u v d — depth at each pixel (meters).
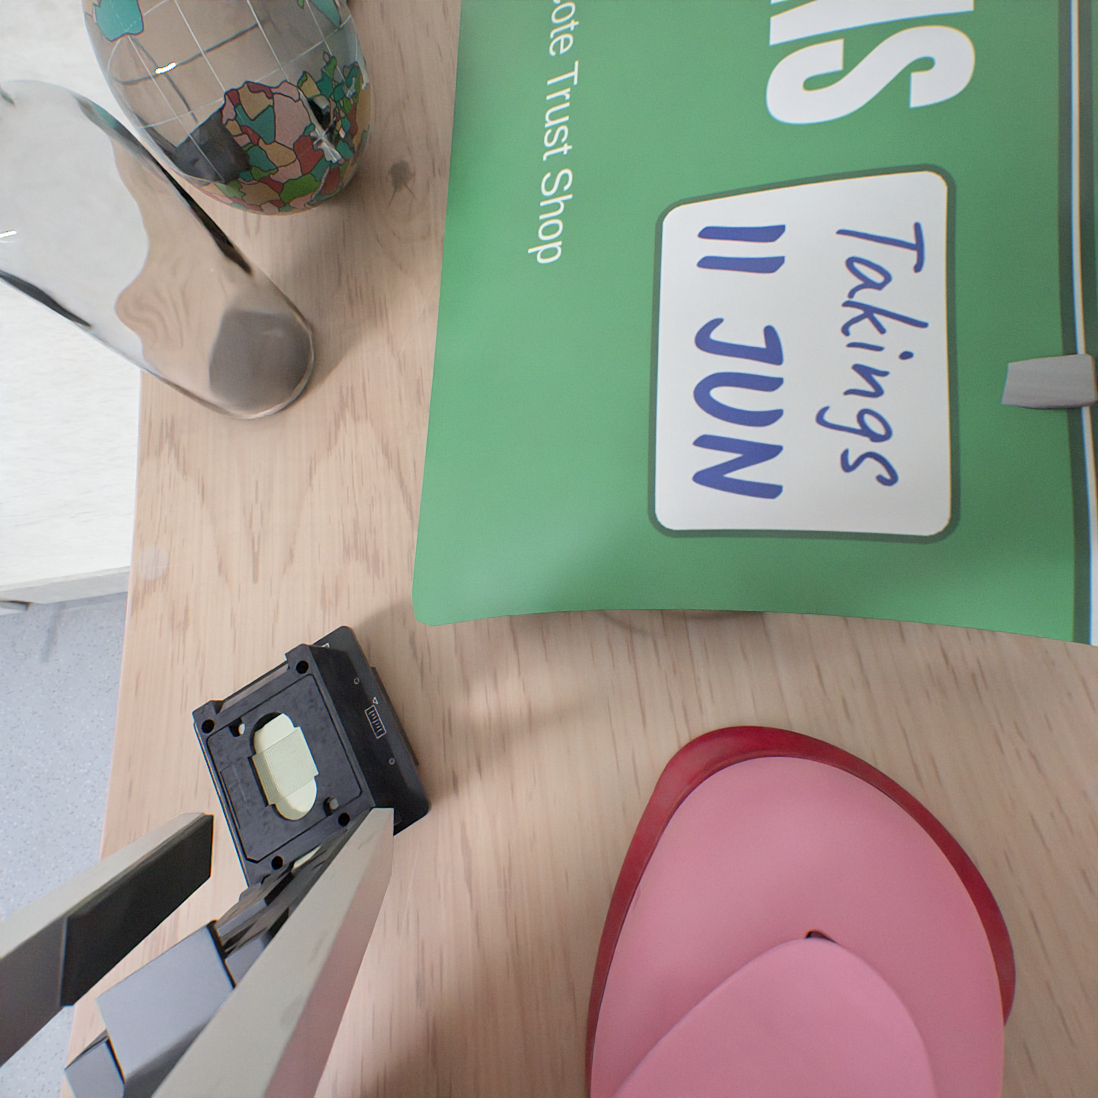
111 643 1.057
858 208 0.145
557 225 0.163
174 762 0.183
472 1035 0.153
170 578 0.197
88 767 1.014
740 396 0.141
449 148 0.212
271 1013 0.077
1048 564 0.131
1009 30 0.149
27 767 1.034
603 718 0.162
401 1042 0.155
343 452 0.195
